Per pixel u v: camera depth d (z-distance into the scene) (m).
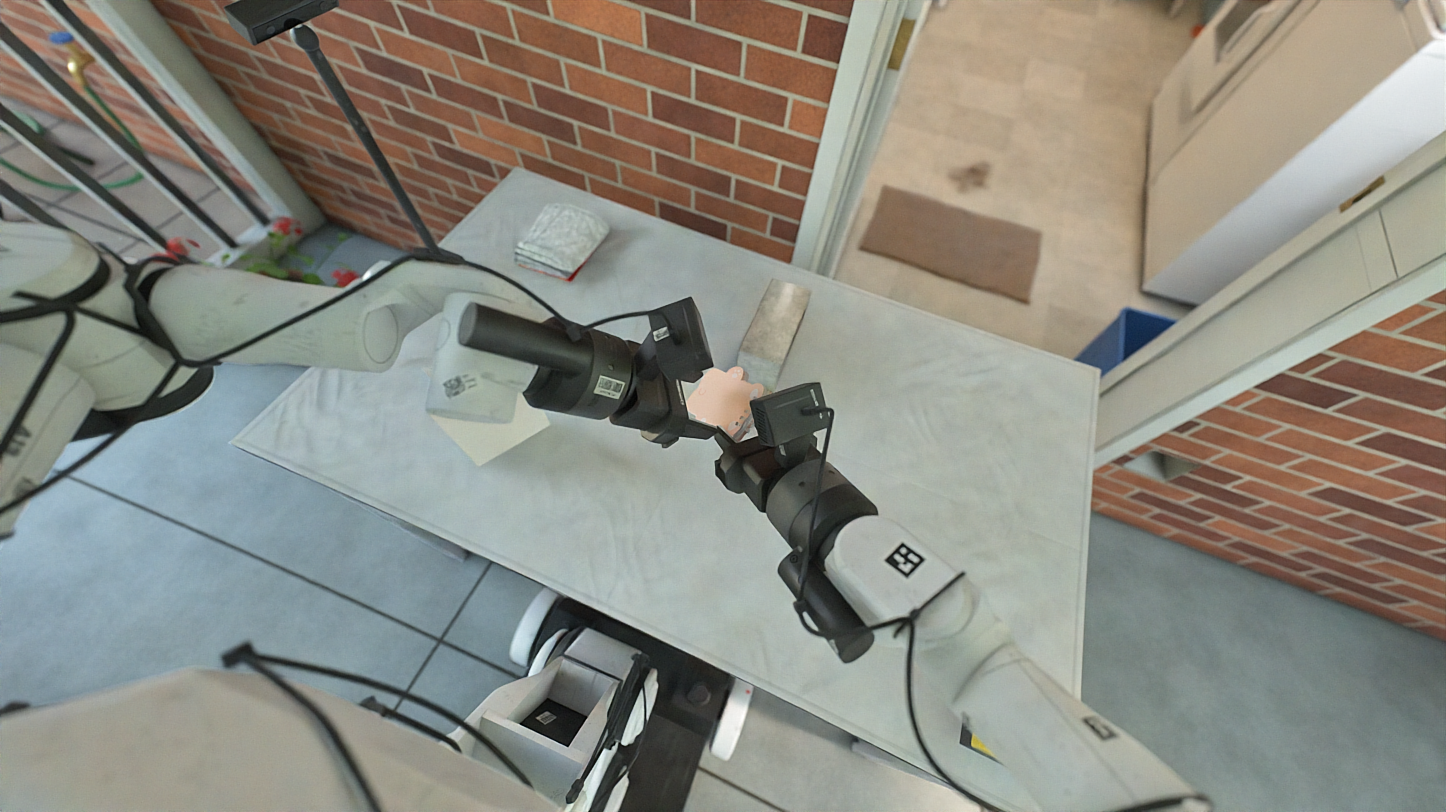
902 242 2.262
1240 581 1.627
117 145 1.569
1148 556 1.646
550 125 1.276
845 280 2.146
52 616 1.407
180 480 1.588
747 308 1.026
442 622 1.436
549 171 1.403
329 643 1.400
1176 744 1.406
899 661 0.730
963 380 0.971
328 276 1.988
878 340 1.005
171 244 1.653
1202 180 2.068
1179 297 2.135
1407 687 1.516
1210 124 2.182
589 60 1.098
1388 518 1.292
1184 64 2.630
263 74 1.552
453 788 0.256
